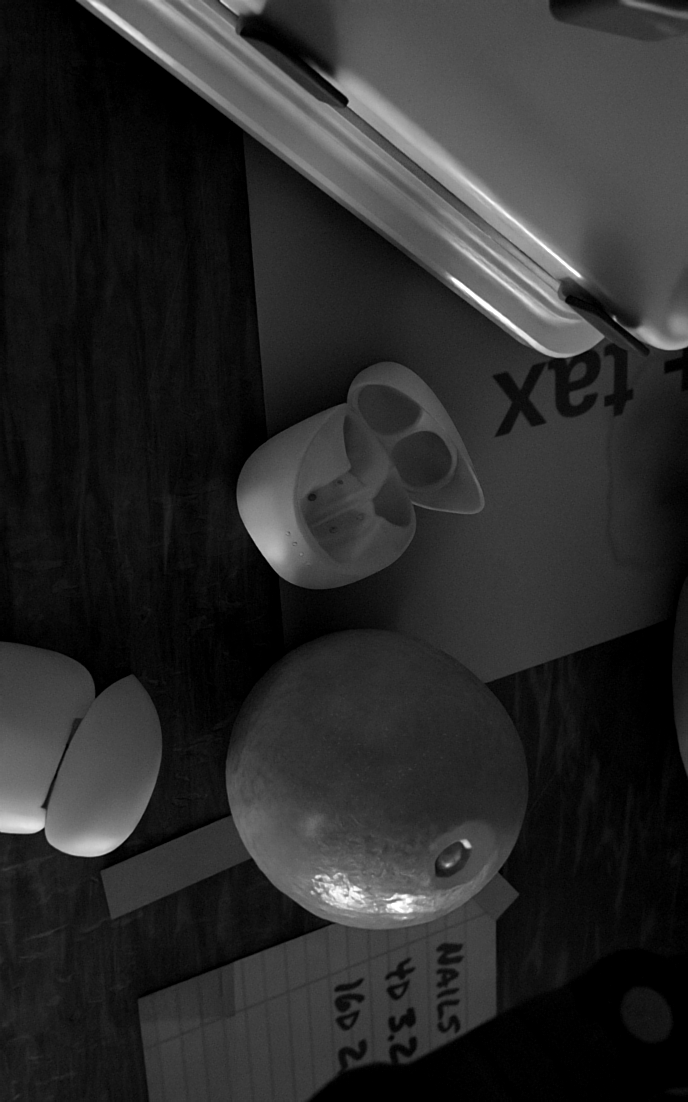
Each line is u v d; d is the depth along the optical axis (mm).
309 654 468
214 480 470
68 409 441
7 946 491
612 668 574
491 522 524
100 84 415
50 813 448
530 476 525
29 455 440
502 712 466
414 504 506
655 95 415
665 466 552
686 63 416
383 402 482
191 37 395
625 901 620
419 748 441
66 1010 510
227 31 390
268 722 457
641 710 588
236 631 492
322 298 466
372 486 466
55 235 422
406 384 455
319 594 501
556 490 532
